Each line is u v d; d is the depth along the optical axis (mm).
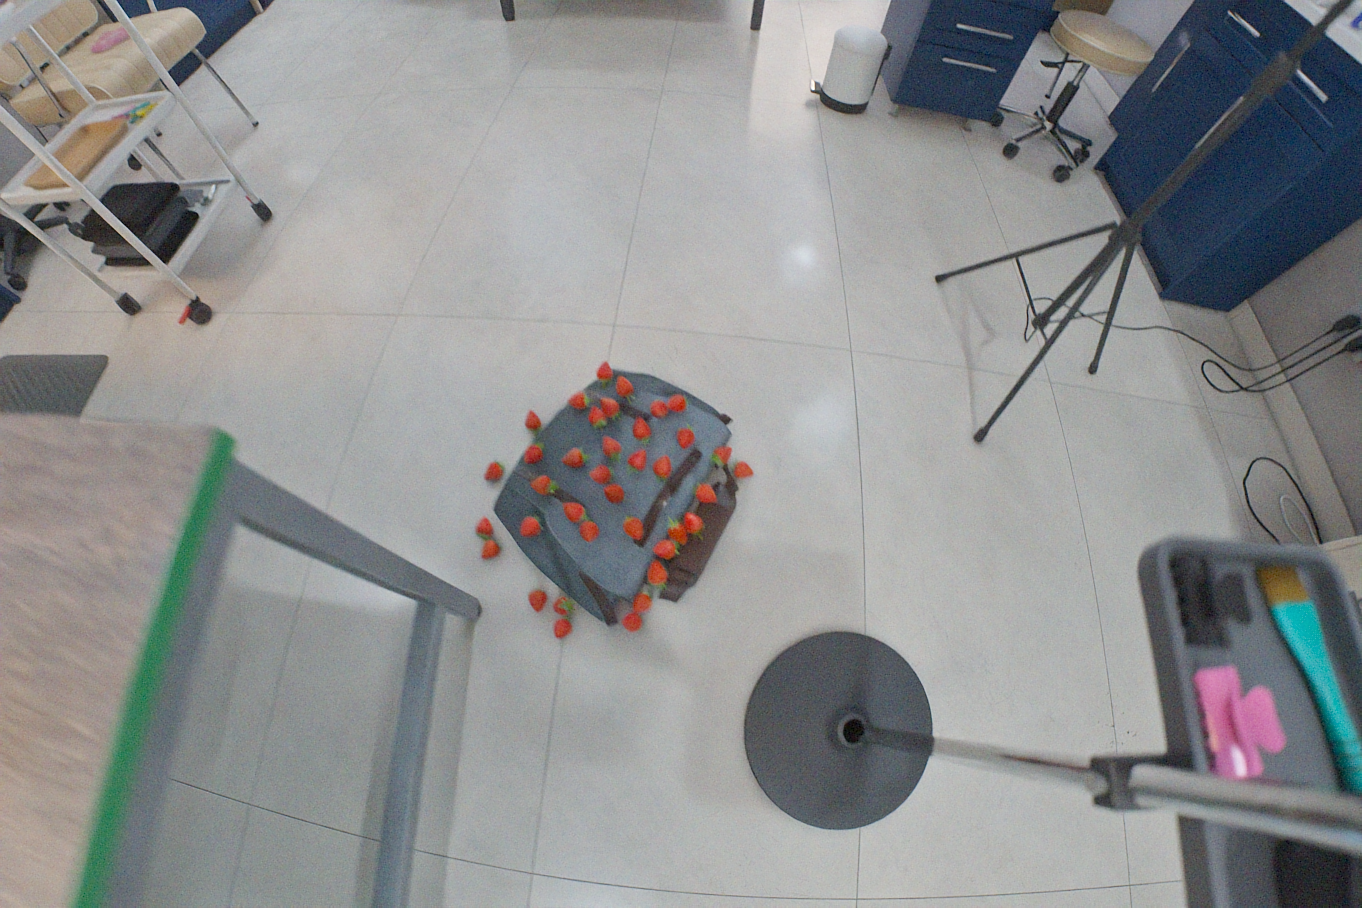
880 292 1349
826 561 1048
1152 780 272
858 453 1148
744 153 1592
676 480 1050
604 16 2059
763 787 853
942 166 1620
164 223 1140
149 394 1193
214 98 1856
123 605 273
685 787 870
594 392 1149
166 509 301
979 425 1186
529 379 1212
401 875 619
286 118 1743
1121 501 1108
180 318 1229
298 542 444
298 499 440
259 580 999
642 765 886
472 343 1255
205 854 770
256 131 1713
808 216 1467
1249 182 1082
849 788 839
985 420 1192
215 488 328
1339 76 839
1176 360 1302
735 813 851
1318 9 859
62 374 1215
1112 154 1576
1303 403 1150
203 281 1366
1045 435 1180
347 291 1333
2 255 1464
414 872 789
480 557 1039
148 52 938
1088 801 839
